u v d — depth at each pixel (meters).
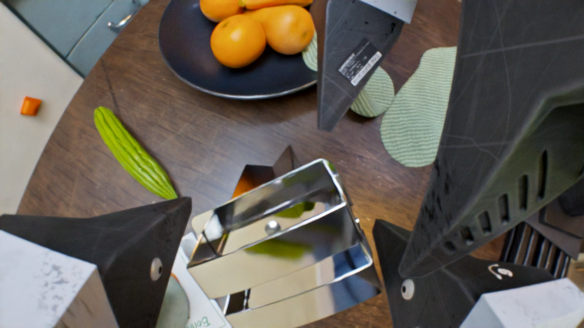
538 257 0.296
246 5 0.329
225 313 0.088
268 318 0.085
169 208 0.078
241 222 0.101
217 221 0.100
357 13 0.100
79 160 0.334
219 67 0.359
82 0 0.436
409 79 0.380
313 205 0.100
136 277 0.052
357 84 0.116
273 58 0.370
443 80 0.382
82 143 0.340
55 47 0.439
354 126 0.362
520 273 0.052
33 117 0.355
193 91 0.363
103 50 0.595
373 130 0.362
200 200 0.332
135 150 0.306
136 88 0.362
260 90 0.333
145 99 0.358
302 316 0.085
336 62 0.110
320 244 0.078
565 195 0.276
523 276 0.051
